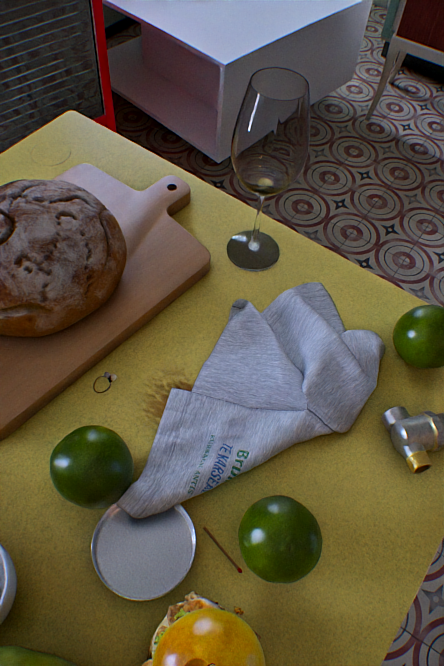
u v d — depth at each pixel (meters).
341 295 0.638
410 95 2.278
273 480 0.504
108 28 2.343
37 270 0.501
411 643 1.090
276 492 0.497
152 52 1.952
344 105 2.192
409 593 0.453
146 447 0.514
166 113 1.863
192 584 0.448
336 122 2.119
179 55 1.858
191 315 0.606
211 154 1.756
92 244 0.533
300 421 0.515
